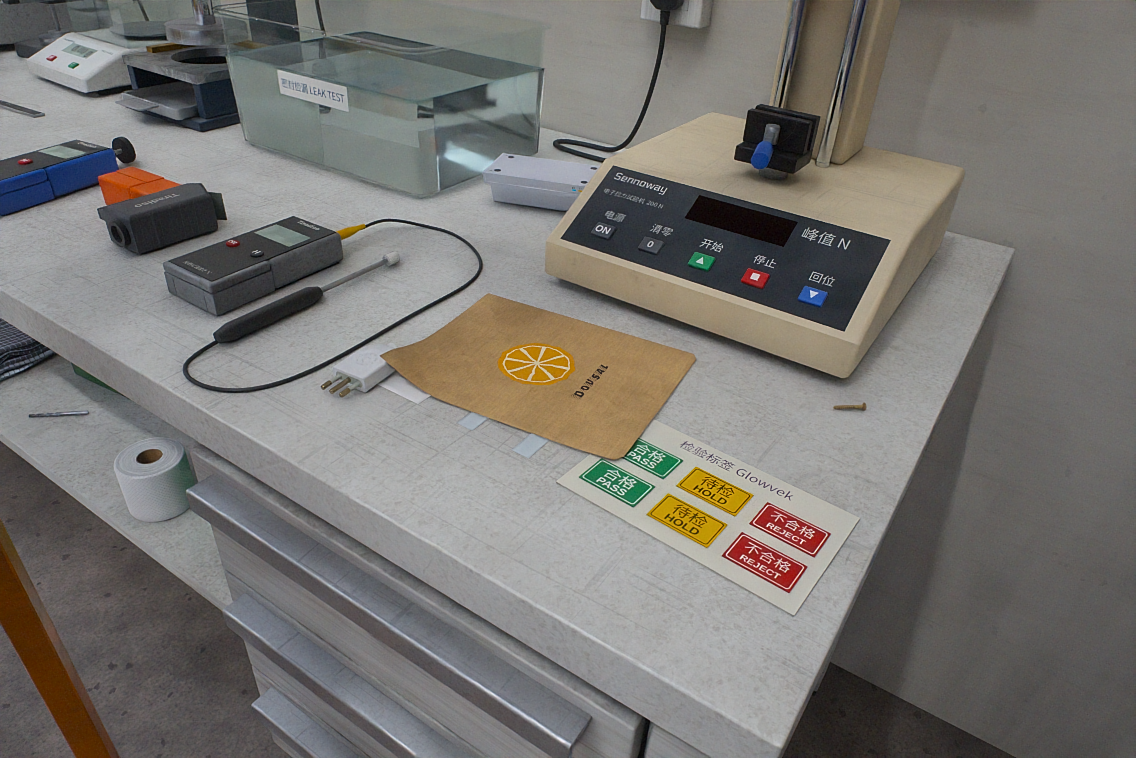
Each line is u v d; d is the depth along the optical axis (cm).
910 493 112.5
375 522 48.7
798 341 62.4
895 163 80.5
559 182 85.2
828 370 62.0
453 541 46.4
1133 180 81.0
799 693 39.0
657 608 43.1
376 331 65.9
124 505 133.1
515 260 79.0
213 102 108.1
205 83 106.2
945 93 87.3
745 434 56.8
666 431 56.3
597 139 115.4
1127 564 99.3
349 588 56.3
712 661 40.4
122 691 123.6
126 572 143.7
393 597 55.9
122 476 124.9
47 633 60.8
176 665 128.1
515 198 90.5
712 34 99.0
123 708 121.2
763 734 37.1
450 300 71.2
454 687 52.2
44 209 83.2
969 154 88.7
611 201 73.2
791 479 52.9
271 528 60.8
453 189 94.6
